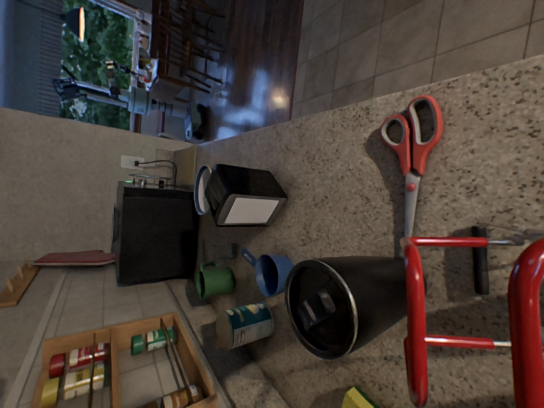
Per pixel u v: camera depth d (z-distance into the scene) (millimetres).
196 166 1065
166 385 523
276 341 537
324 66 1676
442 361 278
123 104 3294
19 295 796
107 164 1257
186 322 758
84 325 692
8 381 502
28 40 3527
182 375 471
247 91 2599
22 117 1057
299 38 1911
